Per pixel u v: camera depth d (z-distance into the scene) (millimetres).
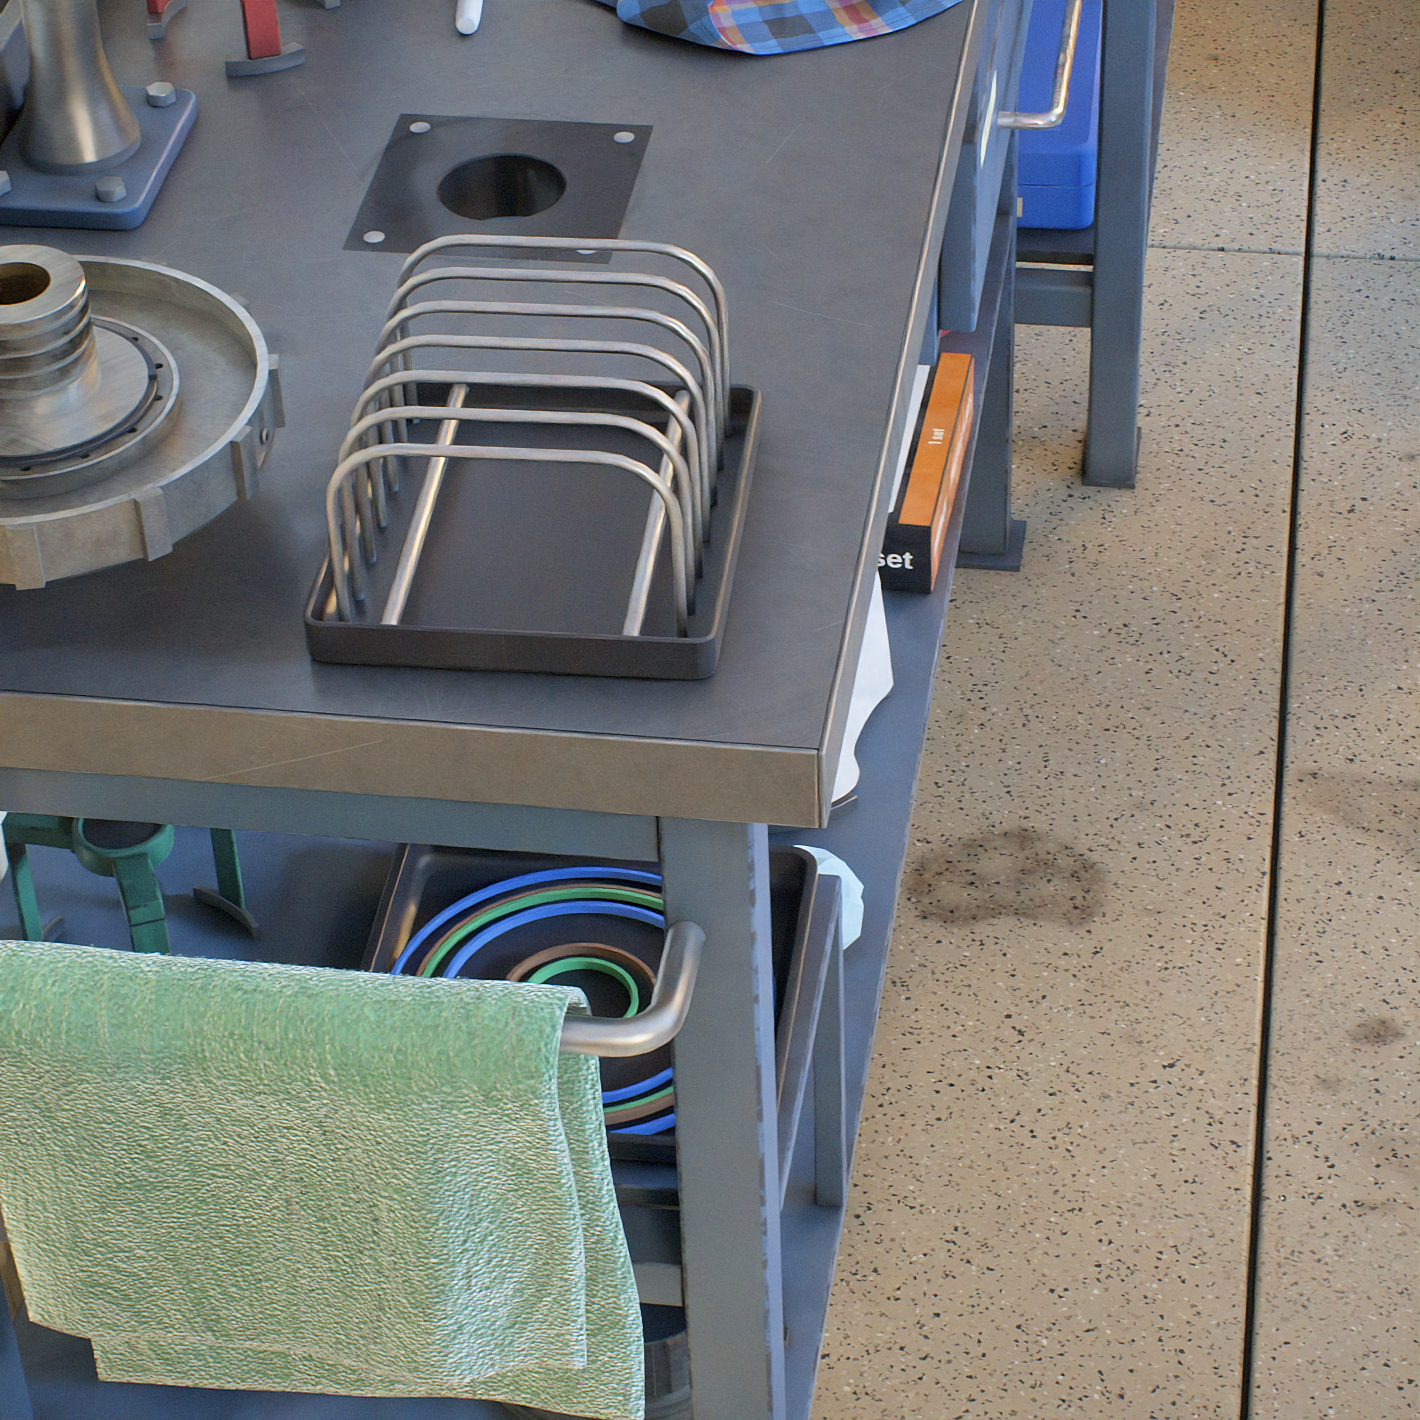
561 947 1855
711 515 1599
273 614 1562
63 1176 1597
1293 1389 2348
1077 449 3156
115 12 1980
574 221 1798
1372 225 3416
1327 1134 2520
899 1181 2501
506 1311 1614
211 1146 1581
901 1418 2342
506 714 1504
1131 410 3063
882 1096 2564
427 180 1833
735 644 1534
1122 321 3010
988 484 2990
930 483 2466
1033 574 3022
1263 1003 2638
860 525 1596
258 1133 1568
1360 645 2934
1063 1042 2599
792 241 1776
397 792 1526
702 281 1752
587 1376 1690
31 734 1538
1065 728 2867
